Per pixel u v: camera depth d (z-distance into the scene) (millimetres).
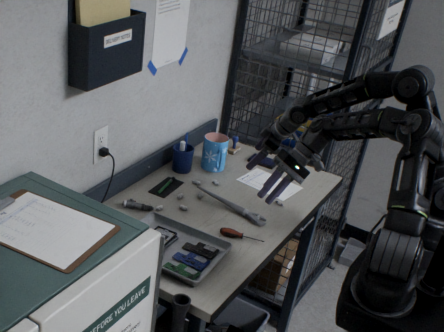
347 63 2128
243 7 2284
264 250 1786
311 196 2095
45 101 1583
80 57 1562
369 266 1386
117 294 1320
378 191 3341
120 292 1329
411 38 2913
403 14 2531
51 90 1586
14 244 1302
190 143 2345
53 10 1480
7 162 1550
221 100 2498
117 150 1971
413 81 1521
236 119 2520
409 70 1525
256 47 2427
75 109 1702
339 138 1665
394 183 1379
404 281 1340
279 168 1741
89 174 1887
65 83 1623
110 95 1819
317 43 2354
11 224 1370
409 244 1300
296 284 2495
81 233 1356
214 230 1865
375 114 1516
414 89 1526
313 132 1694
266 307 2689
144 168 2113
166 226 1861
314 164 1676
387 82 1577
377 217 3409
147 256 1375
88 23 1563
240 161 2302
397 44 2608
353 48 2094
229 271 1685
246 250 1780
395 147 3181
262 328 2538
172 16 1938
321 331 2863
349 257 3412
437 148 1377
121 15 1666
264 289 2895
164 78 2047
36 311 1131
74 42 1553
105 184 1937
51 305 1148
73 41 1554
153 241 1371
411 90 1530
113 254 1308
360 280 1422
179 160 2150
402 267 1304
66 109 1669
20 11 1392
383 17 2232
